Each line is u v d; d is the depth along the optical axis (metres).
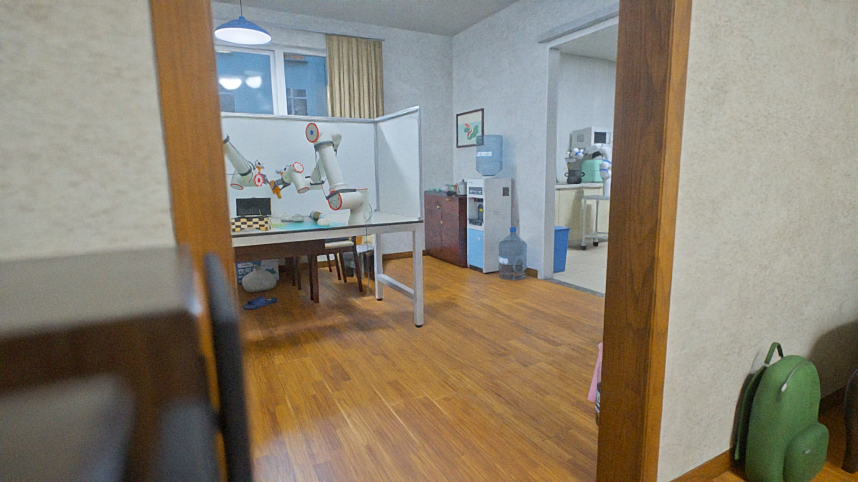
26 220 0.551
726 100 1.215
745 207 1.334
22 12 0.524
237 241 2.287
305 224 2.653
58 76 0.547
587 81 6.205
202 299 0.652
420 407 1.922
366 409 1.913
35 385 0.181
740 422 1.453
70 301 0.216
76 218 0.575
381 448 1.643
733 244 1.330
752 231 1.371
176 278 0.260
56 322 0.185
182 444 0.116
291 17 4.278
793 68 1.357
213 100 0.624
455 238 4.599
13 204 0.543
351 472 1.514
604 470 1.376
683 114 1.123
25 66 0.532
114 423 0.119
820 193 1.553
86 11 0.552
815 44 1.400
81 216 0.577
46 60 0.540
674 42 1.070
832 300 1.721
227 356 0.220
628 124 1.190
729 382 1.429
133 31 0.577
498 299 3.496
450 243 4.703
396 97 4.896
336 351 2.536
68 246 0.575
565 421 1.798
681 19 1.071
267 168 3.023
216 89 0.627
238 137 2.910
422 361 2.385
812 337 1.680
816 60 1.417
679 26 1.071
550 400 1.963
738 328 1.410
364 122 3.313
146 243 0.615
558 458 1.570
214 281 0.292
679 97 1.107
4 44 0.521
